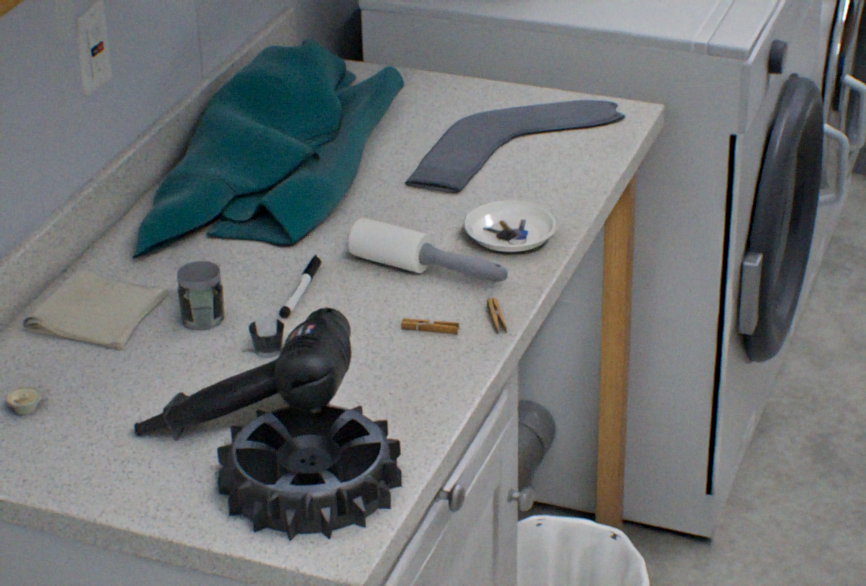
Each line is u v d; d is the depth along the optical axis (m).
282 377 2.026
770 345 3.281
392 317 2.347
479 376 2.229
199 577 1.996
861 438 3.623
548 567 2.967
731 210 2.989
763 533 3.380
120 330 2.324
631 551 2.877
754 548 3.344
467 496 2.338
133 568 2.028
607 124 2.802
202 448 2.115
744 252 3.179
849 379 3.801
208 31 2.779
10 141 2.318
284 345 2.084
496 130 2.770
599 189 2.626
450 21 3.004
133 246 2.516
